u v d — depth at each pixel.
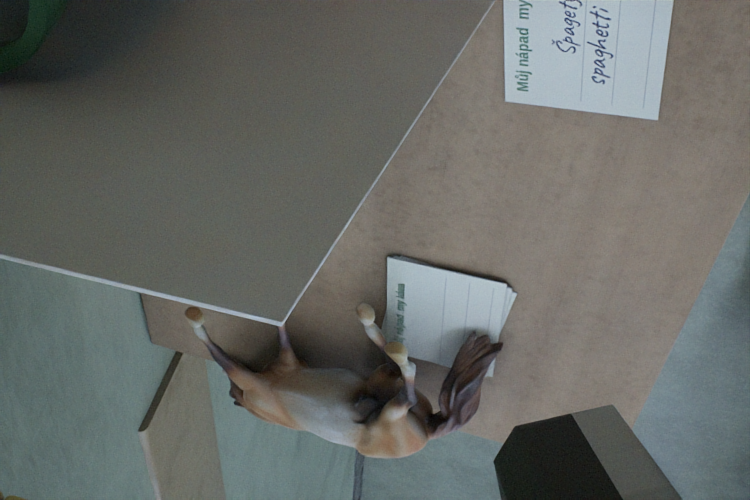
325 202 0.266
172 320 0.798
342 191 0.272
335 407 0.731
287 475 1.653
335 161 0.287
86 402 0.741
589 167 0.556
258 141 0.293
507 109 0.541
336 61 0.351
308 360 0.787
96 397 0.757
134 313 0.790
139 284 0.227
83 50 0.337
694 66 0.489
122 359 0.790
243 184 0.270
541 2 0.484
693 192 0.549
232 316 0.770
